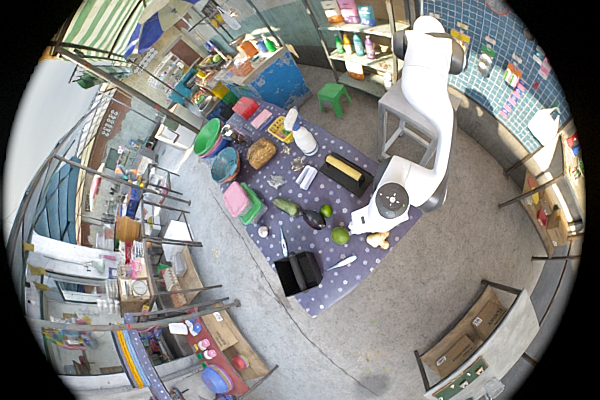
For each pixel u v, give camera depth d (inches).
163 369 37.92
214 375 31.90
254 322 57.84
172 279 66.84
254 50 51.42
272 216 30.22
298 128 23.60
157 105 31.75
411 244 41.72
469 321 20.84
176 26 97.06
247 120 41.48
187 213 96.76
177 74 161.71
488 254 26.36
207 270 76.44
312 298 23.44
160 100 171.38
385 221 11.34
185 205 100.37
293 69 56.15
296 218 28.02
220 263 73.09
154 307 75.97
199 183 97.27
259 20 57.39
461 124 36.27
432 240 38.66
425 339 29.70
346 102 63.47
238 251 69.62
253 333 56.64
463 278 29.84
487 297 19.79
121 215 83.49
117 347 14.62
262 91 56.44
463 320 22.27
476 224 31.33
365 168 24.72
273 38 43.45
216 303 61.22
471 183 34.39
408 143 48.25
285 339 50.50
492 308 15.63
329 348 43.03
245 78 48.45
